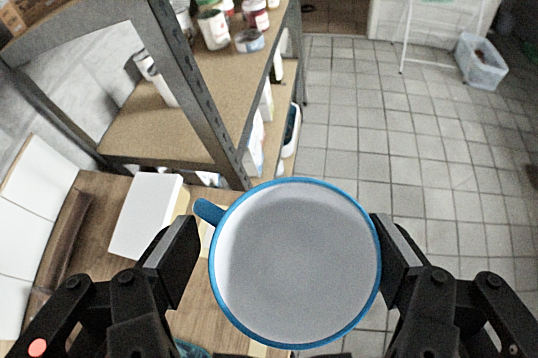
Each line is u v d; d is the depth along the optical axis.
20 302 0.313
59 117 0.424
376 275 0.082
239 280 0.108
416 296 0.053
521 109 1.382
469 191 1.168
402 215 1.179
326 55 1.938
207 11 0.615
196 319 0.302
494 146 1.273
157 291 0.068
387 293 0.075
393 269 0.073
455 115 1.443
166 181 0.348
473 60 1.445
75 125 0.471
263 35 0.676
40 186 0.383
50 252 0.387
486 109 1.431
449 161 1.281
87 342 0.055
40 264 0.376
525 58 1.698
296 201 0.116
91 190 0.450
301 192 0.105
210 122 0.339
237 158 0.465
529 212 1.012
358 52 1.913
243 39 0.614
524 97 1.437
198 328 0.295
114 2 0.178
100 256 0.370
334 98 1.659
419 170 1.288
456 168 1.251
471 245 1.021
